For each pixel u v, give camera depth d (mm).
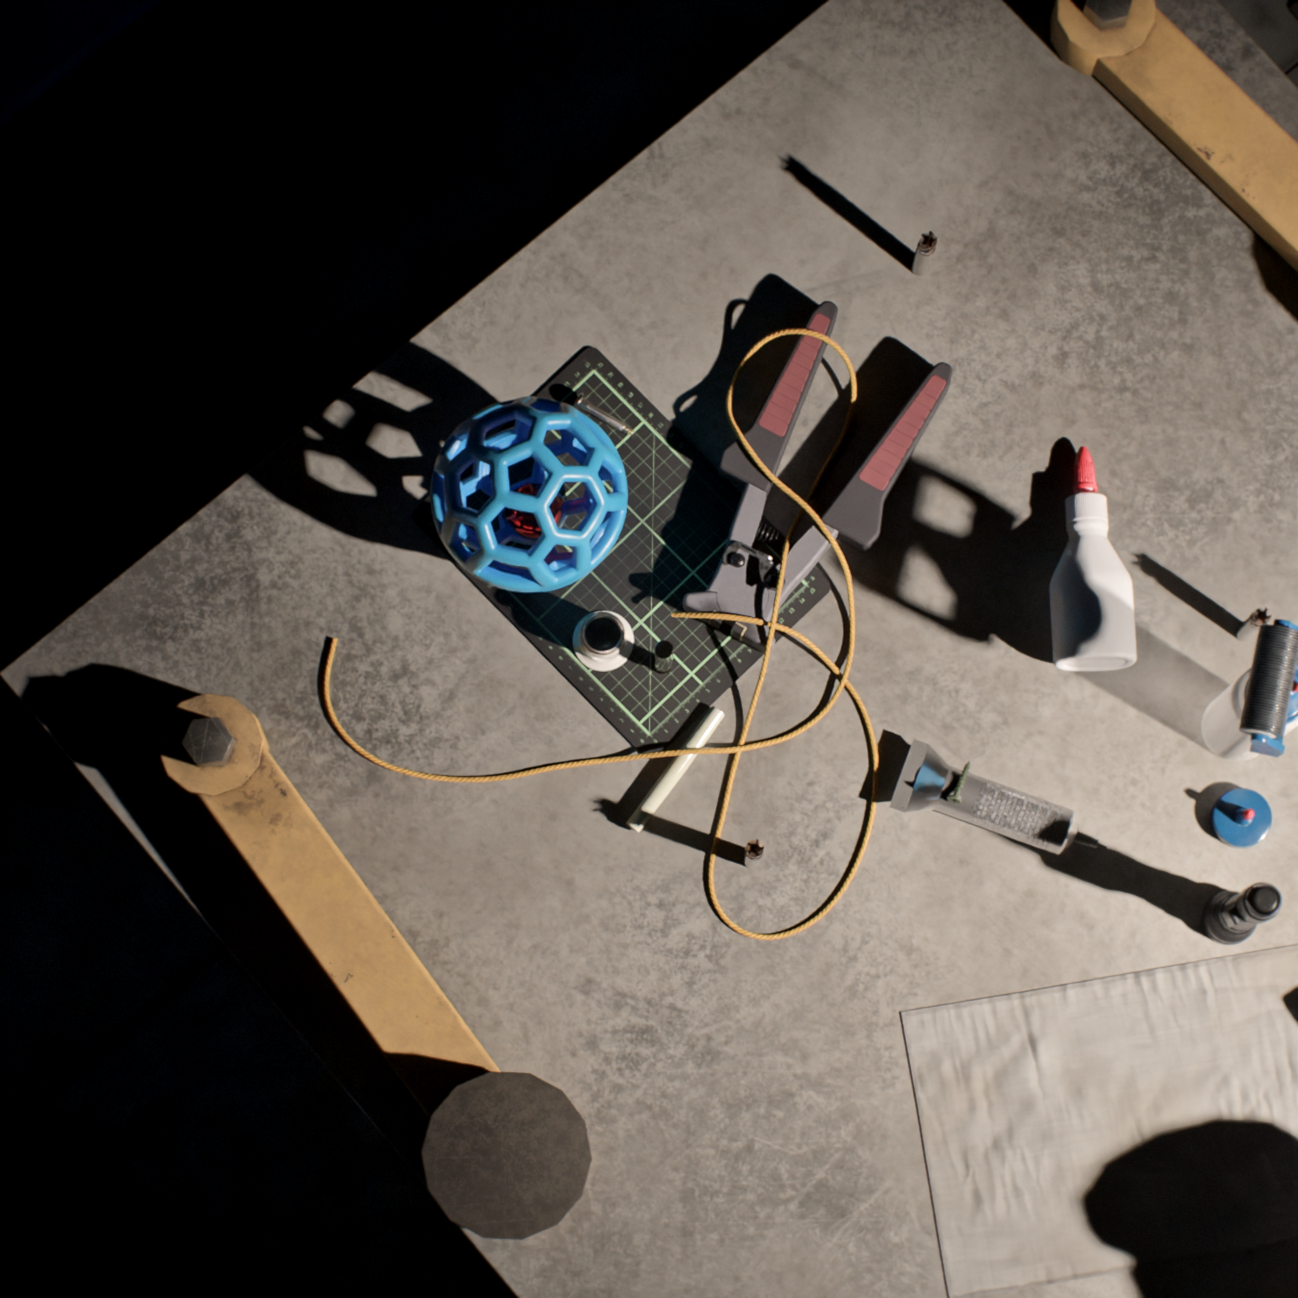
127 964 3030
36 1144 3005
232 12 3169
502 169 3147
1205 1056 2357
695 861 2377
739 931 2366
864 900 2373
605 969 2364
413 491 2416
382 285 3129
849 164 2456
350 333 3122
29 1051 3017
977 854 2379
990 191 2454
